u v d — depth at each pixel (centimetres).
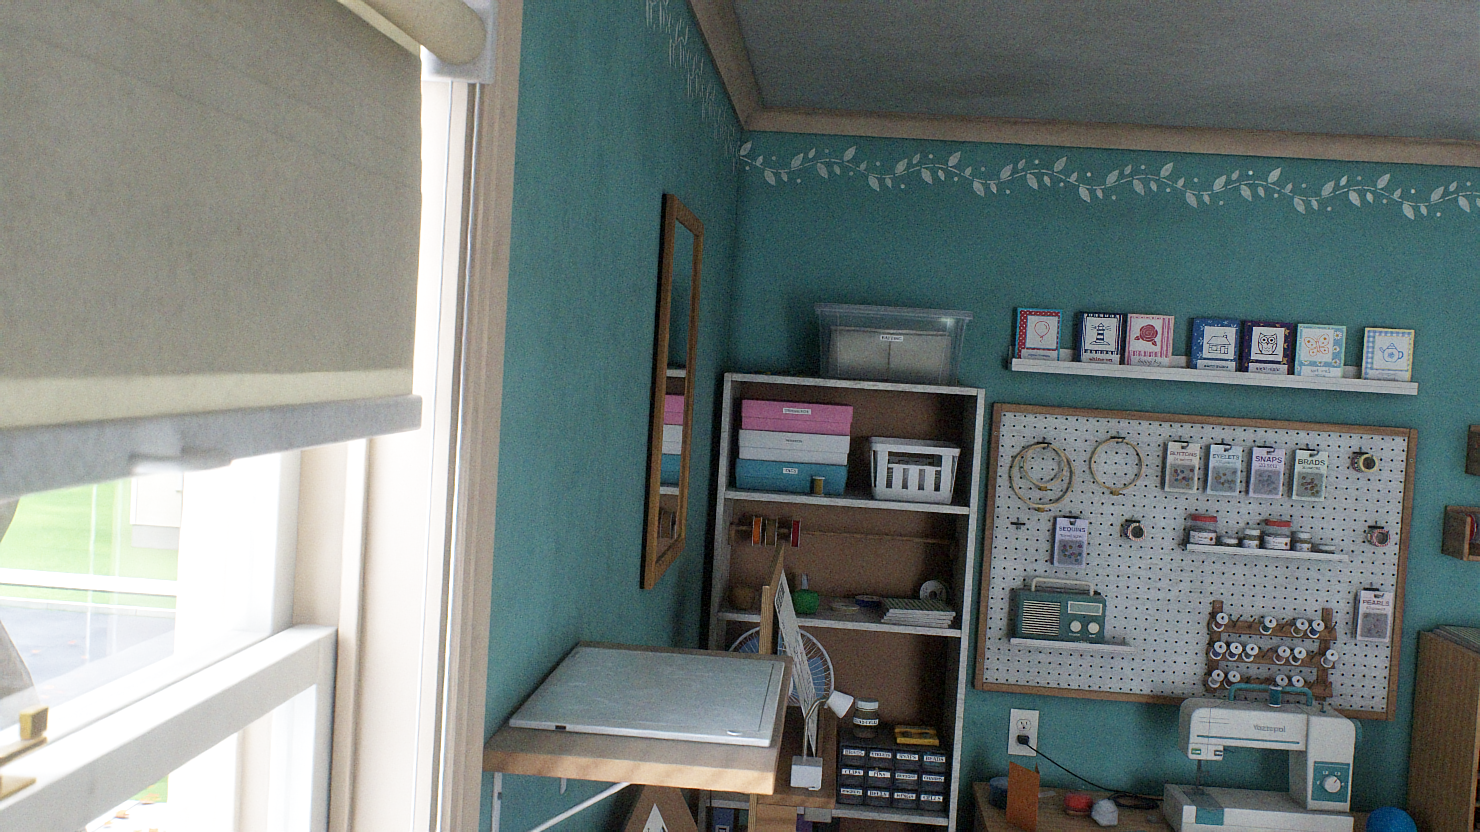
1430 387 356.6
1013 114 351.3
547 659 151.6
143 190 63.3
